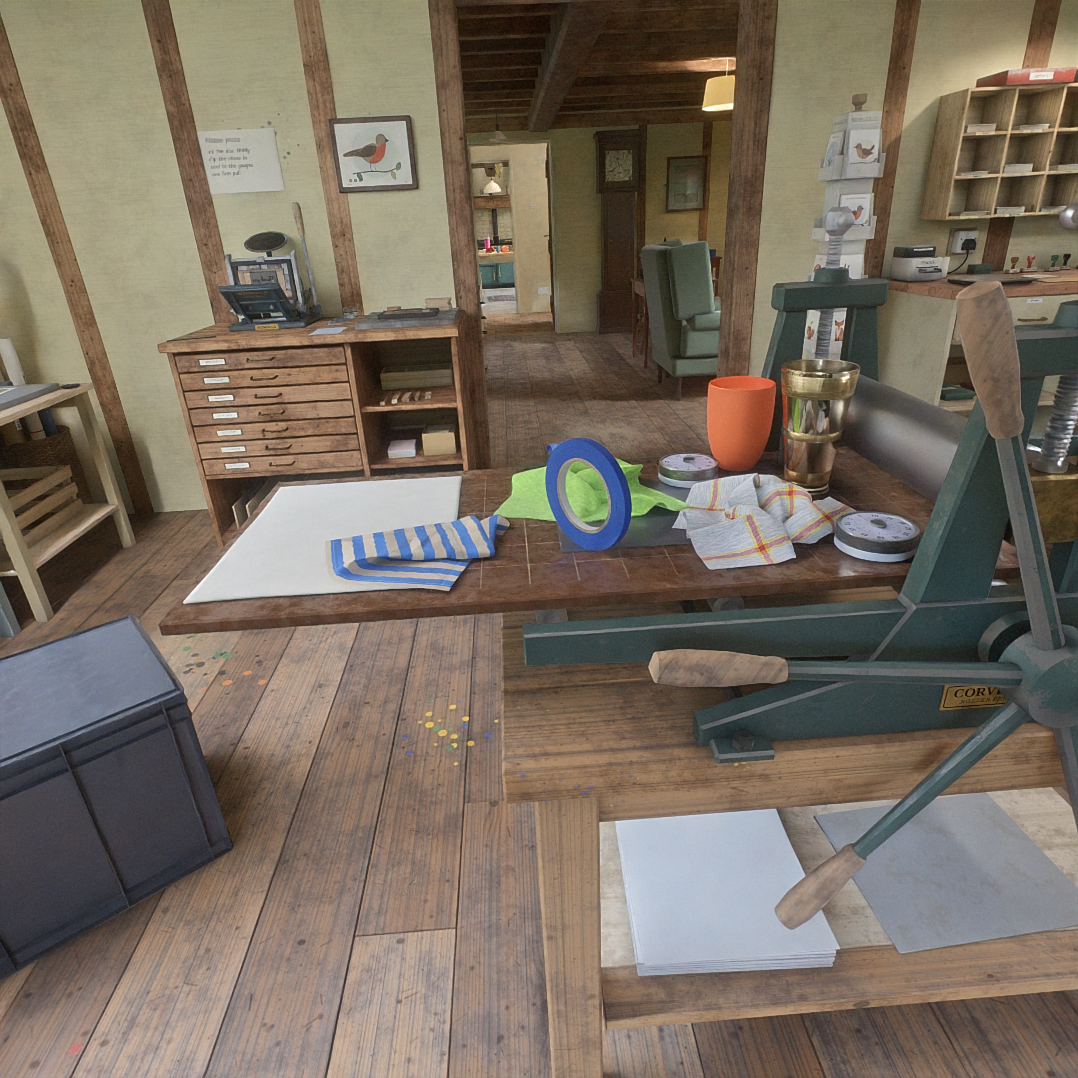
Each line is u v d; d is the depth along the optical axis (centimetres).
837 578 67.8
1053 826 114.9
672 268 445.4
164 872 137.3
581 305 797.3
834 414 81.8
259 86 264.7
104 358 302.1
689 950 94.8
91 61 258.6
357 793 160.3
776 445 106.2
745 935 96.4
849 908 103.2
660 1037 109.6
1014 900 102.8
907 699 68.3
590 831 75.3
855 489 88.6
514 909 131.2
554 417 460.5
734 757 66.8
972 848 111.4
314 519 87.0
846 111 278.9
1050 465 59.1
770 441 105.9
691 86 612.7
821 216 294.8
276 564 75.5
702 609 93.9
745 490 77.8
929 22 267.9
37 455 290.6
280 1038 112.1
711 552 73.3
